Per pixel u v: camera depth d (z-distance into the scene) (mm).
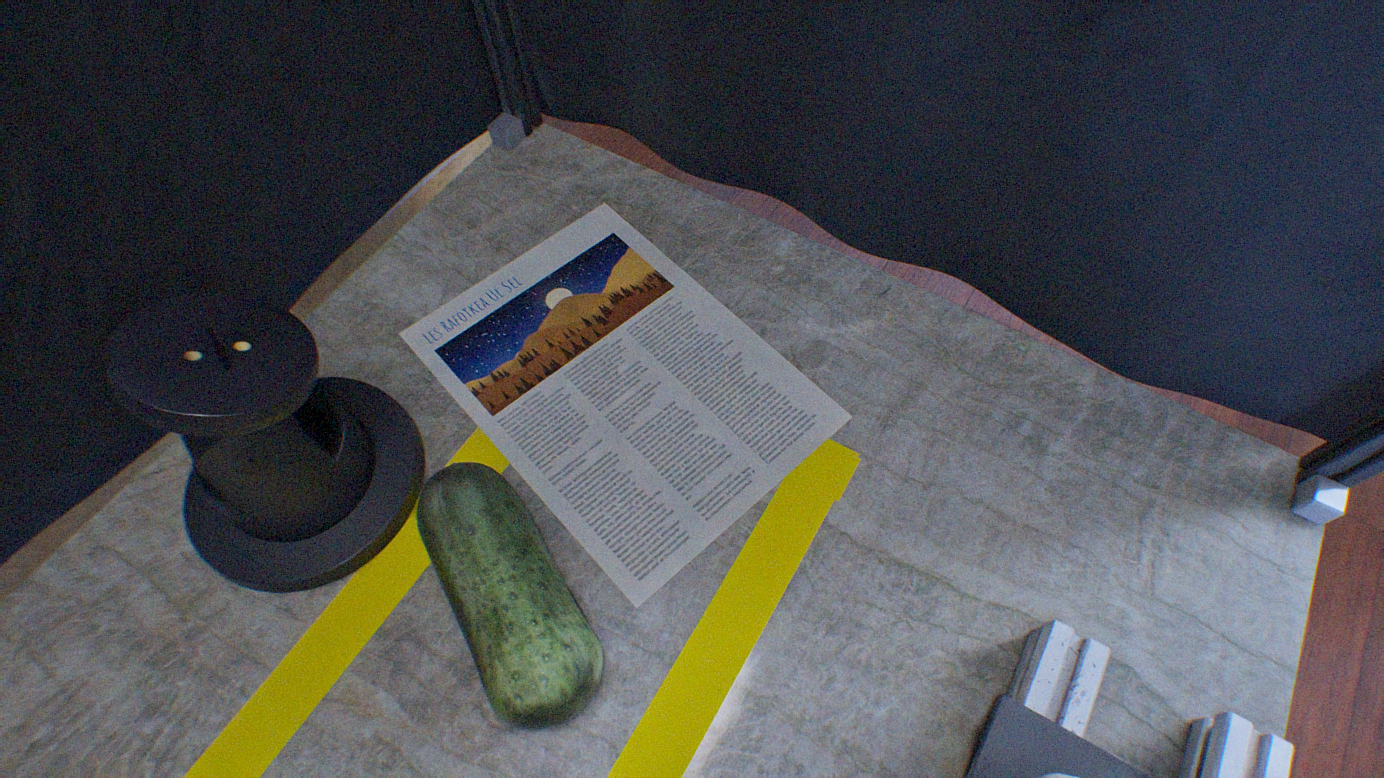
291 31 398
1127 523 412
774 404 446
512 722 327
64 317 351
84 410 382
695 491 418
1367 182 310
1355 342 377
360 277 490
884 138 426
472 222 516
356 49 439
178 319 322
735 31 430
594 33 498
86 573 389
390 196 516
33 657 367
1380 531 1308
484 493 365
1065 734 324
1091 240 406
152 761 345
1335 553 1286
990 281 480
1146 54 324
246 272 434
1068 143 378
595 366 458
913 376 458
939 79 382
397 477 405
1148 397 454
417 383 450
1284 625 385
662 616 383
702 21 432
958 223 459
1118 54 333
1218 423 445
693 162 530
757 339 469
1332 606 1239
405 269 494
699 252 505
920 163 430
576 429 436
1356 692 1171
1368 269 343
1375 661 1196
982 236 458
